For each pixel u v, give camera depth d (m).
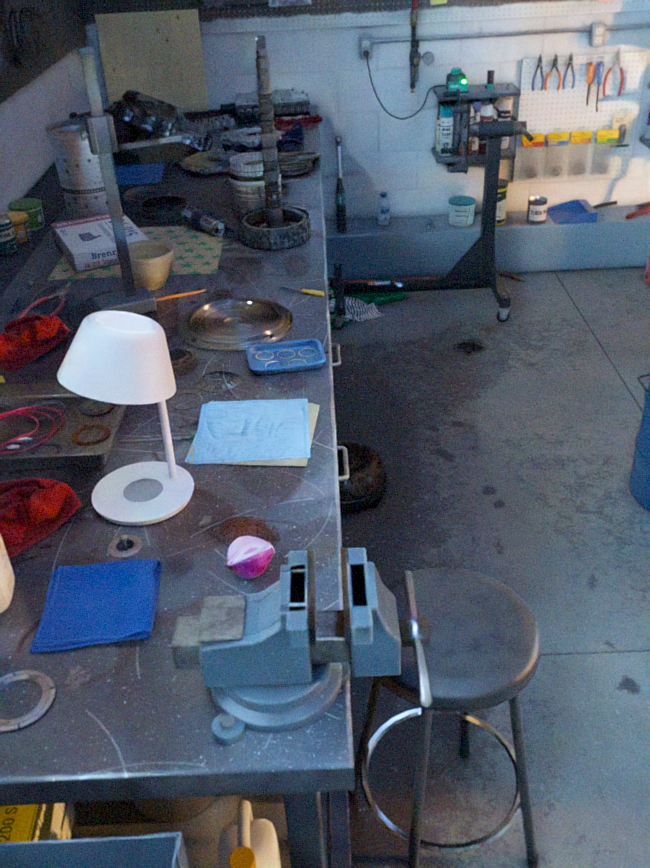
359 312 4.201
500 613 1.605
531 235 4.481
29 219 2.874
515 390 3.572
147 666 1.257
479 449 3.220
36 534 1.524
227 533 1.504
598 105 4.347
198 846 1.732
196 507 1.572
